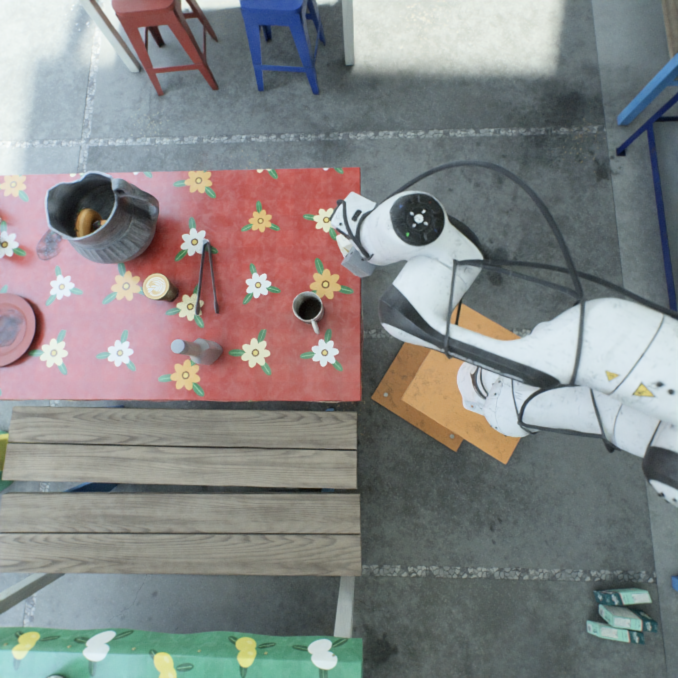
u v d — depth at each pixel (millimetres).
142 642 1030
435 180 1943
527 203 1903
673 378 390
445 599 1645
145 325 1124
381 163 1970
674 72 1615
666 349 395
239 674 971
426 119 1998
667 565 1627
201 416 1374
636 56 2000
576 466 1704
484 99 2001
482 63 2034
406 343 1808
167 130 2055
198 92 2082
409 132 1993
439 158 1961
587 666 1583
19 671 995
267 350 1097
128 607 1696
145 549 1313
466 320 1139
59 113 2100
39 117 2102
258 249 1145
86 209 1036
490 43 2050
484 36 2058
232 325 1113
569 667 1585
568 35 2037
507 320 1818
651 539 1645
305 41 1764
